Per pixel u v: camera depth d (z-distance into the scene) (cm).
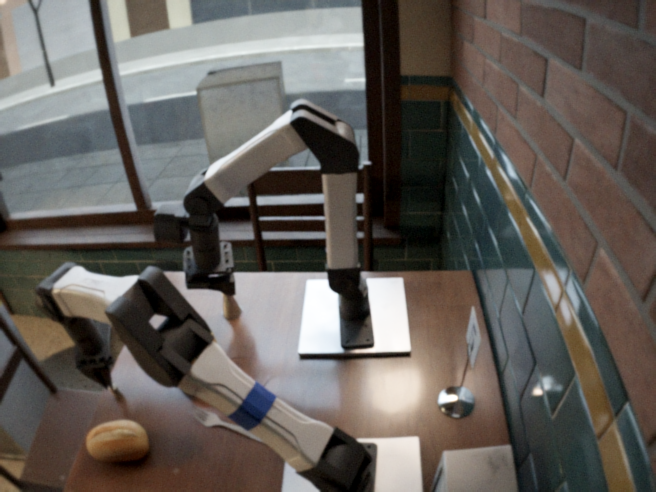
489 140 85.1
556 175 52.9
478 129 94.6
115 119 145.7
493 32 73.6
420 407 74.2
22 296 197.5
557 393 50.0
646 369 29.7
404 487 60.4
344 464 51.2
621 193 35.6
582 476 38.5
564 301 50.0
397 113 130.8
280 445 51.2
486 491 46.5
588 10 36.2
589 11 36.1
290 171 132.4
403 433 70.2
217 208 73.6
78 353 69.4
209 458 67.6
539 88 55.0
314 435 52.1
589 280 43.0
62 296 55.0
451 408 72.4
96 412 74.7
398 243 152.3
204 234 76.8
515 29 61.0
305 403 76.9
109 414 74.5
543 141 56.1
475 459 50.6
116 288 50.4
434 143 135.9
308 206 163.0
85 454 66.3
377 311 93.4
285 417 51.7
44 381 107.8
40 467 88.9
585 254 44.5
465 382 77.6
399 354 84.6
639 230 32.4
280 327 93.1
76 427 101.7
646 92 28.6
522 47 59.2
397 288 98.8
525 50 58.1
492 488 46.7
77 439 98.4
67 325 61.9
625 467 29.9
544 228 57.4
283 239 154.7
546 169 55.9
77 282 54.7
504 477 47.7
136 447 64.7
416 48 118.1
